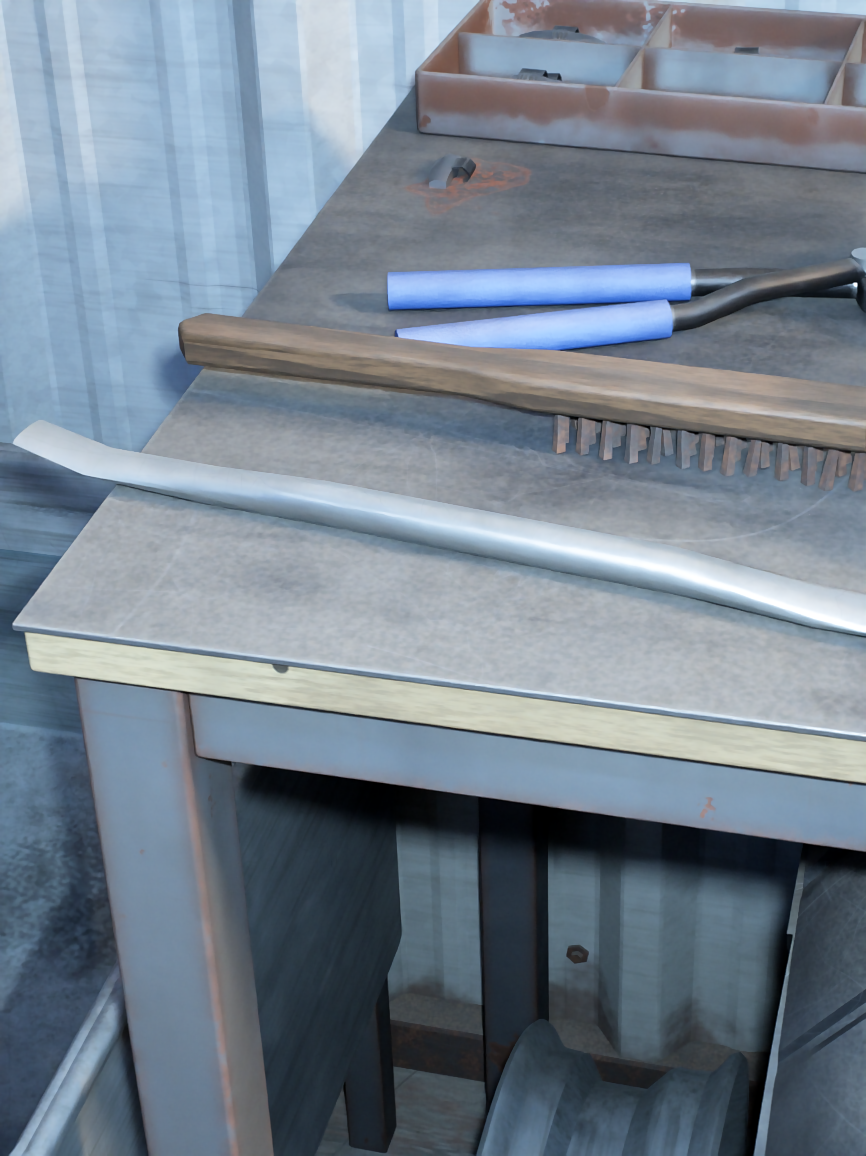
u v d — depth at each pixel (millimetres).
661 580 706
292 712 726
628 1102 1253
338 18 1258
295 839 1239
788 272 868
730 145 1015
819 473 777
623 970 1585
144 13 1297
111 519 766
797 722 654
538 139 1043
